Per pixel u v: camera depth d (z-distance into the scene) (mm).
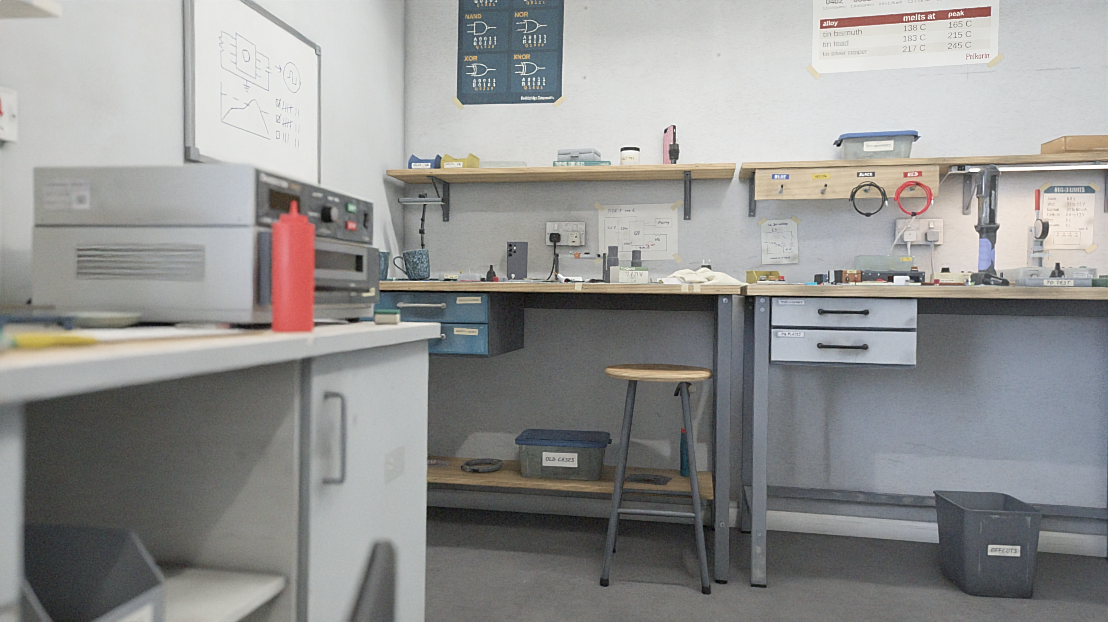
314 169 2291
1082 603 2159
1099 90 2551
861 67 2685
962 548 2199
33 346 713
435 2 2977
